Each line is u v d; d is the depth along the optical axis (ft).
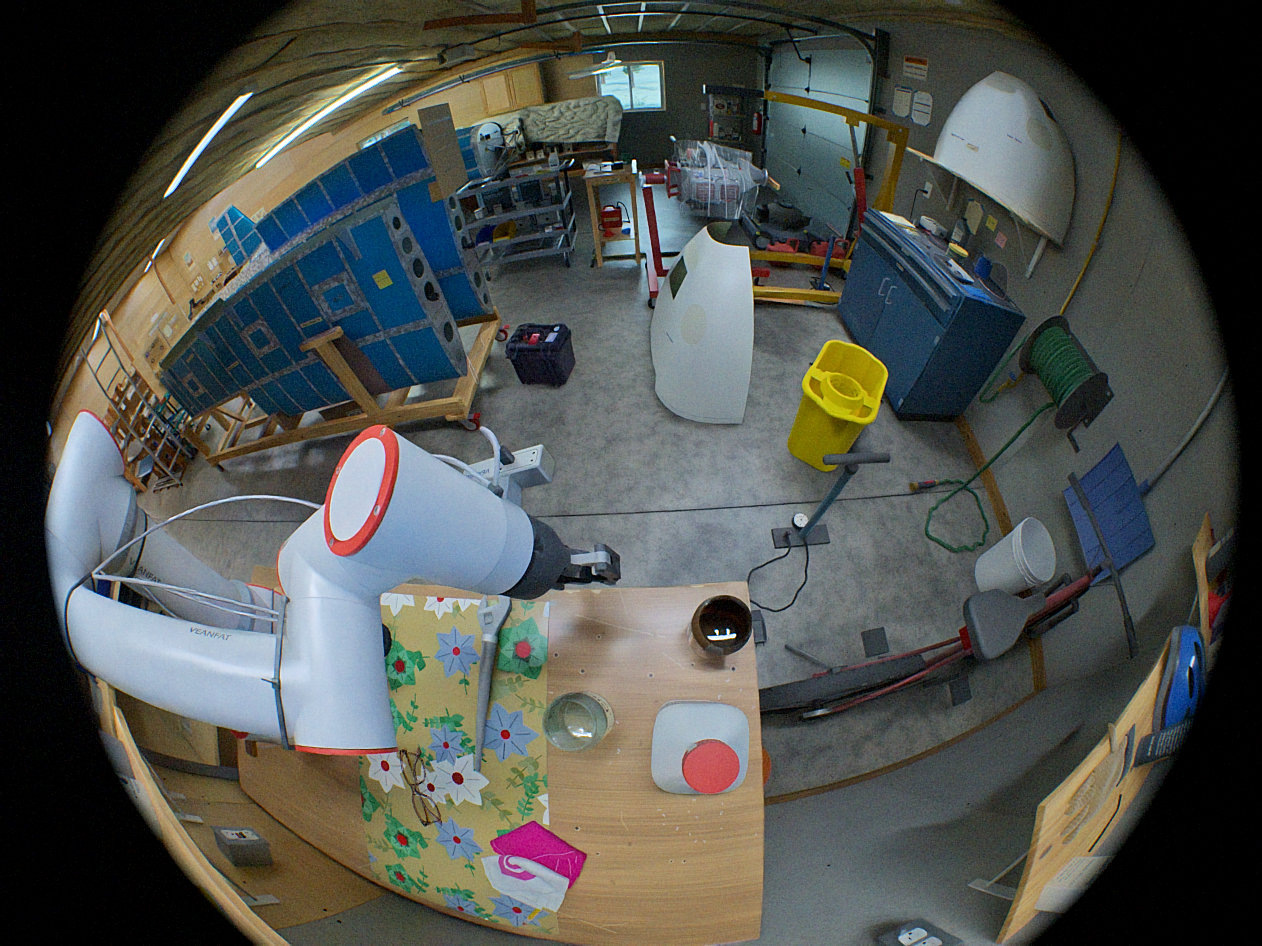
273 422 6.107
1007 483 4.490
